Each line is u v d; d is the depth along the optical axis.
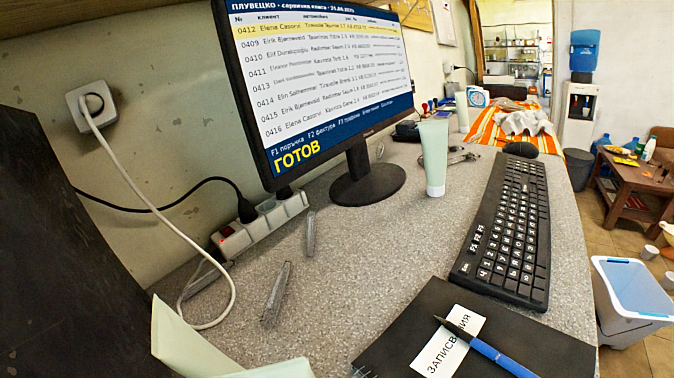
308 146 0.369
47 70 0.177
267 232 0.444
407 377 0.162
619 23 0.899
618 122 1.224
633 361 0.409
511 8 4.565
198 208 0.425
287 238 0.425
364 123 0.460
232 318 0.278
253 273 0.356
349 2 0.364
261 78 0.285
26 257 0.084
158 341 0.106
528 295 0.183
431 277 0.261
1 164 0.086
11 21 0.113
